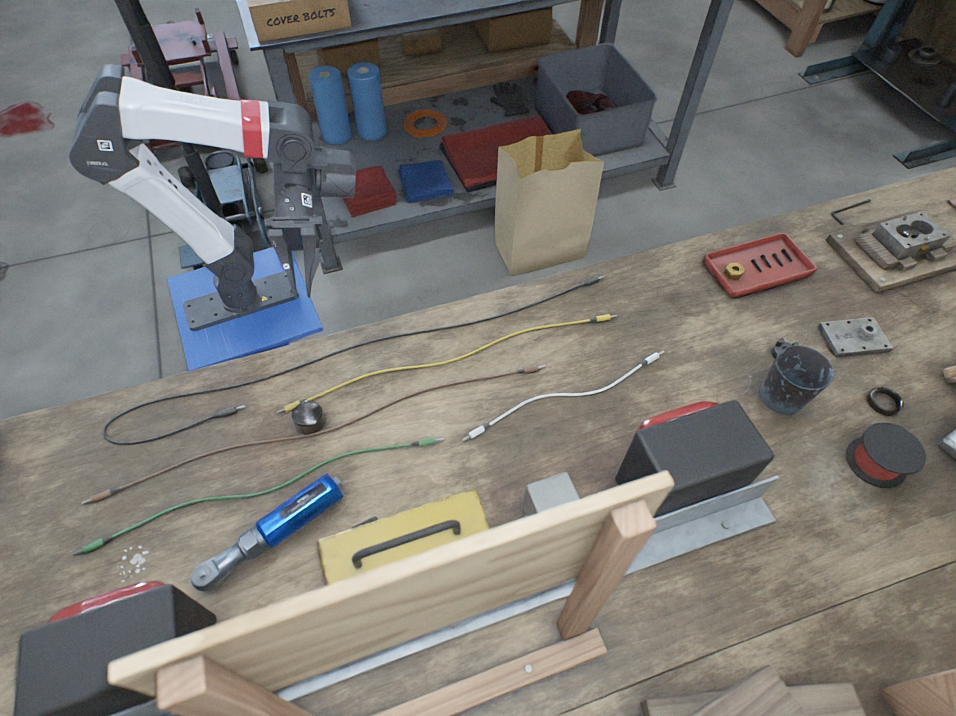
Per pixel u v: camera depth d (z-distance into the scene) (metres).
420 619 0.569
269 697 0.575
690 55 3.137
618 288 1.140
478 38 2.832
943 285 1.139
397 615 0.532
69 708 0.638
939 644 0.803
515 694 0.768
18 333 2.162
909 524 0.889
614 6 2.590
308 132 0.902
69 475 0.934
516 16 2.673
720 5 1.996
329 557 0.733
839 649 0.798
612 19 2.633
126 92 0.819
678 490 0.762
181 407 0.999
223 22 3.323
